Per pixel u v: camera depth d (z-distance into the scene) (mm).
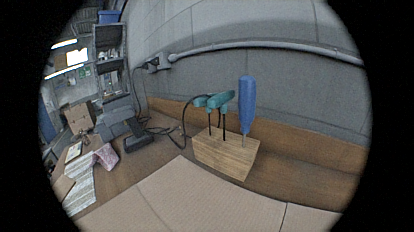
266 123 255
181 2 264
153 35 453
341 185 80
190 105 418
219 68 316
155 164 262
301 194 125
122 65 1119
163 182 202
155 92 641
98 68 736
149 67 493
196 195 173
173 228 106
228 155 199
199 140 245
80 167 178
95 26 404
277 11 131
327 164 146
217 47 270
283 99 229
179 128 433
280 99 235
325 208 67
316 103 166
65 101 2755
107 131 336
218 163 229
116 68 1155
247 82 145
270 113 268
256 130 282
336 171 120
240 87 156
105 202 120
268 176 199
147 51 548
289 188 151
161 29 397
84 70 3477
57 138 1539
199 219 125
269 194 156
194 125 449
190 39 331
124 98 382
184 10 279
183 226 111
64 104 2660
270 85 240
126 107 289
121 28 690
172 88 507
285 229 73
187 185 197
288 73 195
